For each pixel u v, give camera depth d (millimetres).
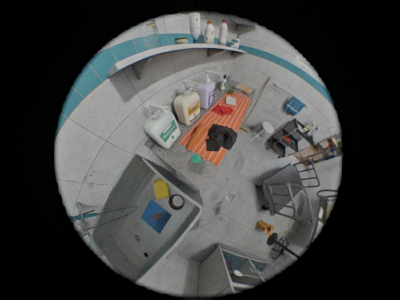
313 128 600
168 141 497
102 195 304
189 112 509
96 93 126
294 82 446
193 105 494
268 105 997
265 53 407
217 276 329
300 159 1311
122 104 247
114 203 398
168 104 499
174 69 338
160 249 490
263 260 511
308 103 470
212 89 551
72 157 119
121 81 180
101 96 149
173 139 539
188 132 598
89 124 155
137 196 675
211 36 208
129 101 268
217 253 657
